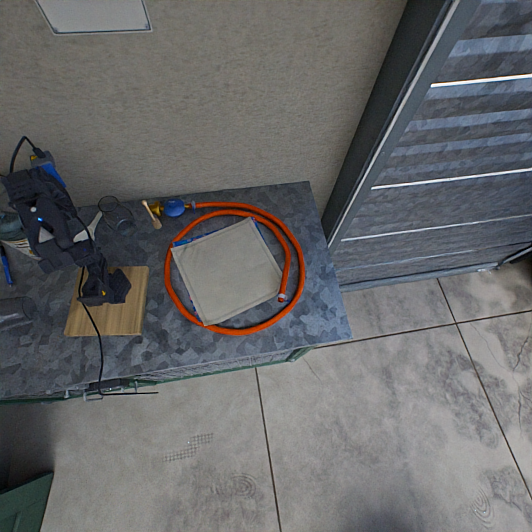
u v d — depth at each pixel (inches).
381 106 22.82
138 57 18.82
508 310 66.85
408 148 28.51
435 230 46.35
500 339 64.17
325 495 51.98
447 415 57.82
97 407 55.94
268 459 53.81
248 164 29.43
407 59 19.16
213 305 27.16
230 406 56.96
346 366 60.72
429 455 55.03
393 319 64.97
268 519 50.34
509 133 28.97
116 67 19.15
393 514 51.33
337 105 24.68
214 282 28.03
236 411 56.66
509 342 63.99
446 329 64.56
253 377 59.20
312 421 56.50
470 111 25.34
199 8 17.02
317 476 53.04
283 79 21.77
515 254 63.63
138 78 19.99
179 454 53.51
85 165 26.06
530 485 53.90
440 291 68.01
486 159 32.36
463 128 26.96
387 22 19.42
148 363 25.05
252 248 29.58
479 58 21.19
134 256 28.83
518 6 18.44
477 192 38.12
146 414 55.82
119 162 26.39
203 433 54.97
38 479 47.79
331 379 59.62
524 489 53.62
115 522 49.41
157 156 26.50
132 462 52.74
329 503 51.56
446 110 24.63
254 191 32.40
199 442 54.38
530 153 32.82
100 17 16.53
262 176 31.47
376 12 18.77
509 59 21.71
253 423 55.97
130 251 29.02
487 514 51.94
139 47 18.32
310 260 29.42
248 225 30.56
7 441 52.03
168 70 19.83
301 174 32.23
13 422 53.79
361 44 20.40
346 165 30.82
